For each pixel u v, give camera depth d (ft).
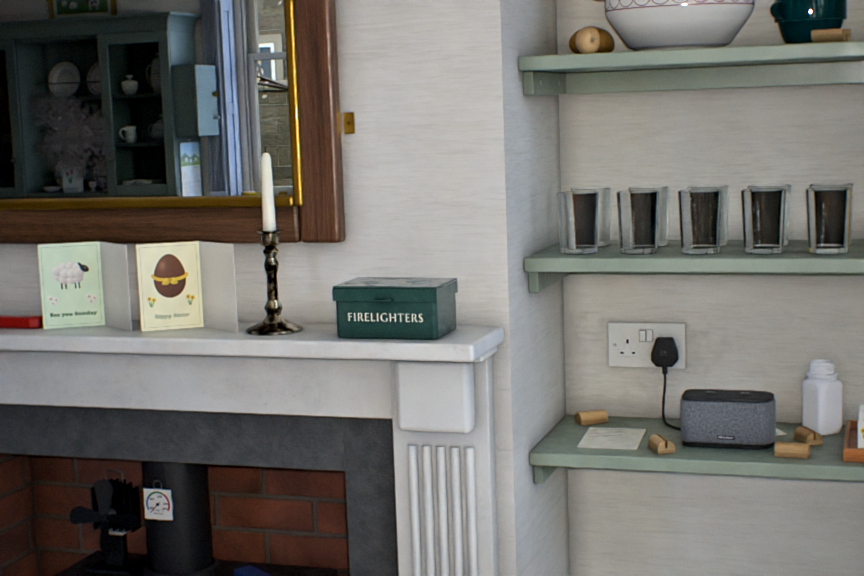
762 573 8.536
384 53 7.459
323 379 7.735
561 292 8.637
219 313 7.646
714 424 7.780
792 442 7.869
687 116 8.298
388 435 7.716
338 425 7.804
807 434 7.789
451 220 7.470
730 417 7.746
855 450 7.397
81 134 8.039
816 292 8.204
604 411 8.516
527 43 7.777
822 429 7.986
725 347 8.416
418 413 7.418
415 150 7.479
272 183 7.437
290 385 7.804
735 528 8.550
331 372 7.714
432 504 7.597
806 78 7.993
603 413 8.505
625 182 8.468
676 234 8.415
